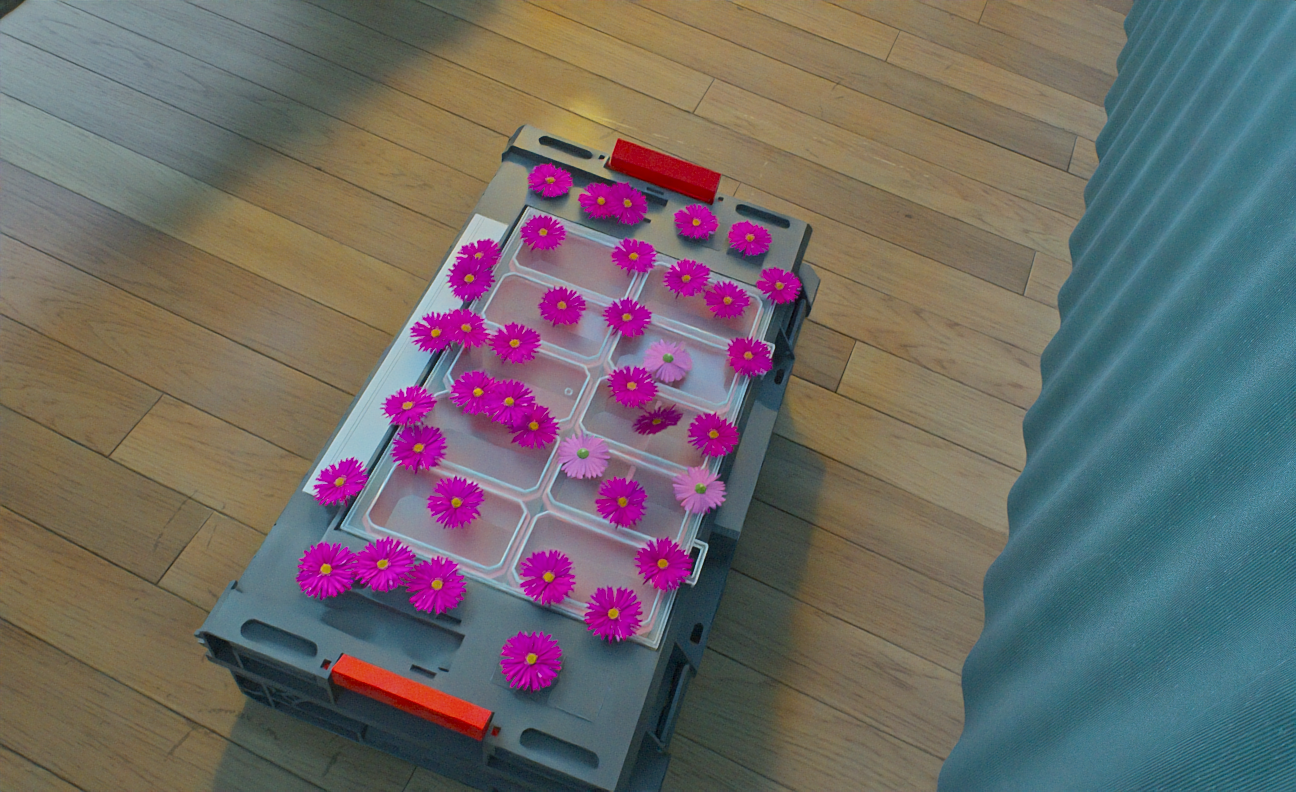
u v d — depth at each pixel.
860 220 1.320
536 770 0.742
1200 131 0.979
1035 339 1.245
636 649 0.779
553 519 0.842
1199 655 0.554
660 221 1.032
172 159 1.219
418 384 0.885
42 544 0.939
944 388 1.184
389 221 1.212
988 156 1.423
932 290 1.268
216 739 0.866
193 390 1.050
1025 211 1.370
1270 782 0.438
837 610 1.010
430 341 0.904
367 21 1.404
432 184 1.254
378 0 1.431
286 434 1.036
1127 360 0.874
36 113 1.230
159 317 1.093
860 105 1.448
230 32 1.355
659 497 0.903
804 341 1.196
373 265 1.171
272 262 1.154
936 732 0.955
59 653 0.887
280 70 1.328
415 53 1.381
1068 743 0.677
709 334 0.957
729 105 1.410
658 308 1.039
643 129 1.361
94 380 1.041
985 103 1.486
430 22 1.420
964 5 1.616
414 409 0.854
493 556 0.864
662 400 0.921
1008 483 1.123
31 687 0.868
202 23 1.357
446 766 0.867
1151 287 0.905
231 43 1.343
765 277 0.996
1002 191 1.386
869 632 1.002
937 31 1.568
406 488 0.875
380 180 1.246
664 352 0.935
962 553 1.065
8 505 0.955
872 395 1.164
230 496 0.991
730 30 1.502
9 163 1.183
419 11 1.430
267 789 0.850
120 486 0.981
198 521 0.972
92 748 0.848
